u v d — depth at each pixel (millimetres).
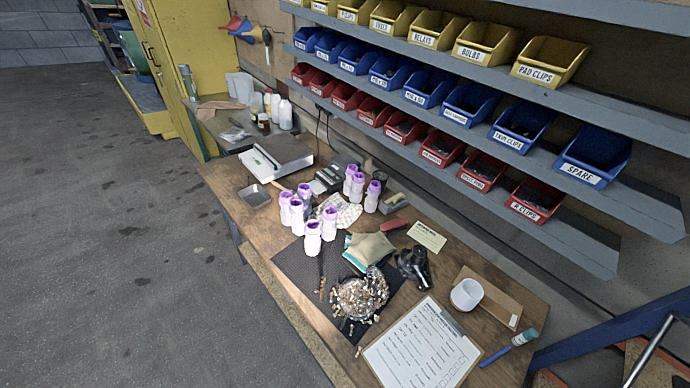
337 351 683
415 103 744
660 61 488
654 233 471
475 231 991
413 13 713
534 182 733
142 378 1252
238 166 1214
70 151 2416
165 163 2470
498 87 557
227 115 1651
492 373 693
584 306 807
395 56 865
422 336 738
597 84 563
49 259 1627
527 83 516
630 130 438
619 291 718
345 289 788
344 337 711
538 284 890
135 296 1530
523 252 881
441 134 865
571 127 627
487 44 675
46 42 3646
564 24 561
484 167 781
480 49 564
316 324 727
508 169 780
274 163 1145
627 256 671
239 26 1527
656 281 649
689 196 533
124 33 2219
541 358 950
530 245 852
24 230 1752
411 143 867
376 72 803
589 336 782
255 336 1456
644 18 379
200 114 1594
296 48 1044
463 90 723
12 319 1361
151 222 1940
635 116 427
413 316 779
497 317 814
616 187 538
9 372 1204
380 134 881
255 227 956
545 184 714
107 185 2159
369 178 1282
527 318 828
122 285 1567
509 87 542
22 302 1427
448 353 713
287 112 1529
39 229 1773
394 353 695
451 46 679
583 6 418
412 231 1047
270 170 1151
